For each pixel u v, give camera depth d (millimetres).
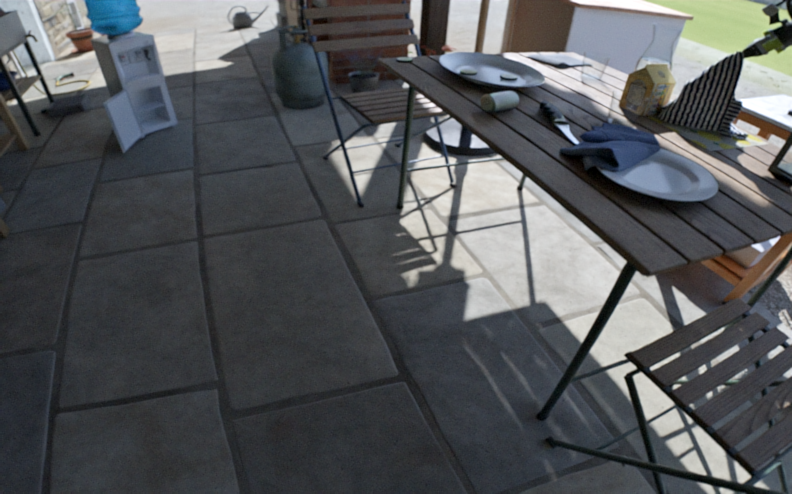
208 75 3213
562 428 1047
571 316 1363
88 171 2026
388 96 1691
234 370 1171
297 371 1179
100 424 1000
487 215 1790
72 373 1118
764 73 4205
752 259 1314
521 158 806
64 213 1738
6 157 2161
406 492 911
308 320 1329
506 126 935
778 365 703
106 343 1215
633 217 672
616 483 915
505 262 1564
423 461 977
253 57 3610
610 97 1113
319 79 2511
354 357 1224
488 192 1927
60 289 1382
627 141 822
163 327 1280
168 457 947
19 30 2196
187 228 1676
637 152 789
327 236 1658
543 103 984
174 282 1438
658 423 1045
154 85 2189
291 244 1615
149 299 1370
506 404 1108
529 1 2574
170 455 952
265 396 1110
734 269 1344
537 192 1939
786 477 889
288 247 1601
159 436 991
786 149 770
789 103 1185
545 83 1175
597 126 940
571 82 1197
